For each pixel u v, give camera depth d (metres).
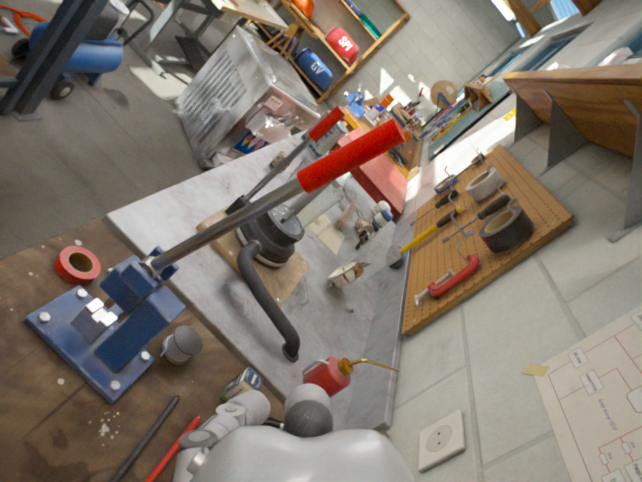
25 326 0.590
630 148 0.953
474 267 1.089
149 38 3.401
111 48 2.520
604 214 0.913
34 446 0.512
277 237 1.066
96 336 0.626
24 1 2.725
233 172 1.321
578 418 0.564
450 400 0.796
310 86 7.334
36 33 2.197
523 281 0.941
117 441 0.588
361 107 3.345
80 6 1.879
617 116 0.868
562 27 3.934
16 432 0.507
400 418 0.868
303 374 0.942
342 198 1.923
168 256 0.565
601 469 0.487
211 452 0.128
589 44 2.434
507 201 1.287
